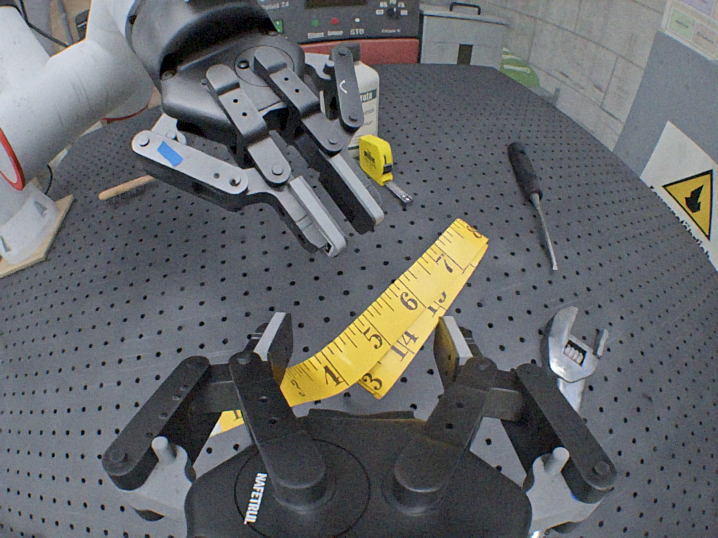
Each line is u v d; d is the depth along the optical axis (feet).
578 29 2.854
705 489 0.473
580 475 0.189
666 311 0.974
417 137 1.694
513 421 0.340
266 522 0.175
